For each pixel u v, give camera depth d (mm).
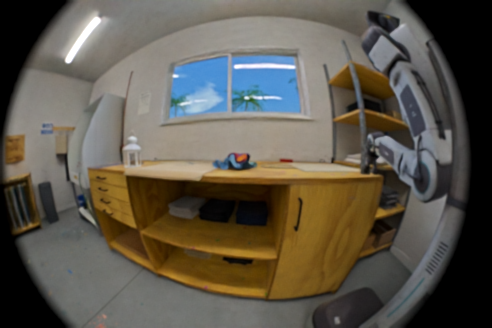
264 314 485
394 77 103
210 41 1109
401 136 654
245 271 833
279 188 680
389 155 214
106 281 452
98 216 789
